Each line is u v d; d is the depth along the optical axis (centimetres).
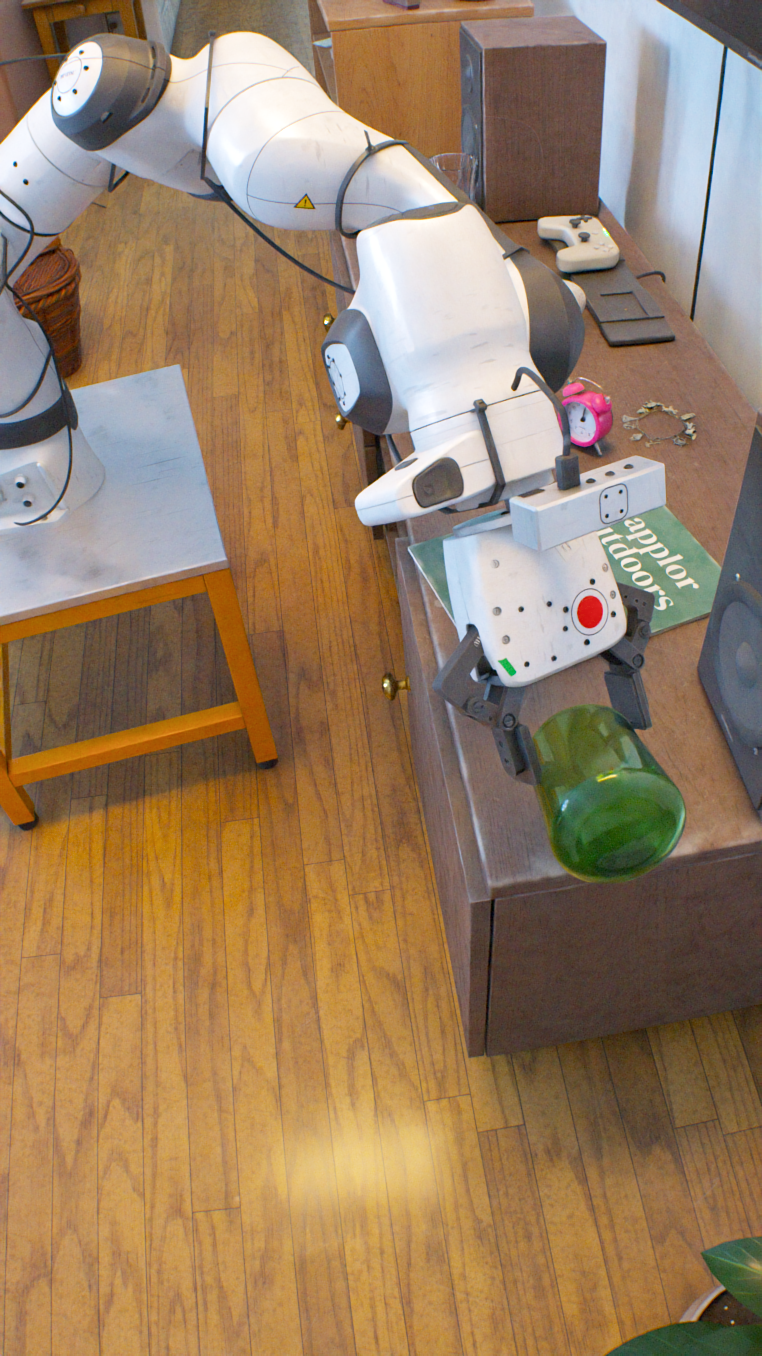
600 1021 102.1
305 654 161.4
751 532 69.5
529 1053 116.4
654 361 120.6
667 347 122.7
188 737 136.7
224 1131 112.0
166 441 131.3
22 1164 109.6
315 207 72.5
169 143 79.1
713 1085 111.8
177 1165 109.4
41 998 124.2
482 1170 107.4
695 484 104.3
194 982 125.0
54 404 114.6
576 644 60.7
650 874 77.2
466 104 143.6
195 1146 110.8
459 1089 114.0
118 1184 108.0
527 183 144.0
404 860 135.4
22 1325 97.1
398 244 54.3
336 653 161.1
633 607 64.6
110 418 136.1
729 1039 115.4
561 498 50.7
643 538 98.4
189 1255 102.4
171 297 245.9
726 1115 109.2
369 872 134.5
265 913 131.2
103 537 119.0
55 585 113.9
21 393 110.4
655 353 121.8
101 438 133.0
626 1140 108.4
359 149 69.5
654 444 109.3
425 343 55.1
